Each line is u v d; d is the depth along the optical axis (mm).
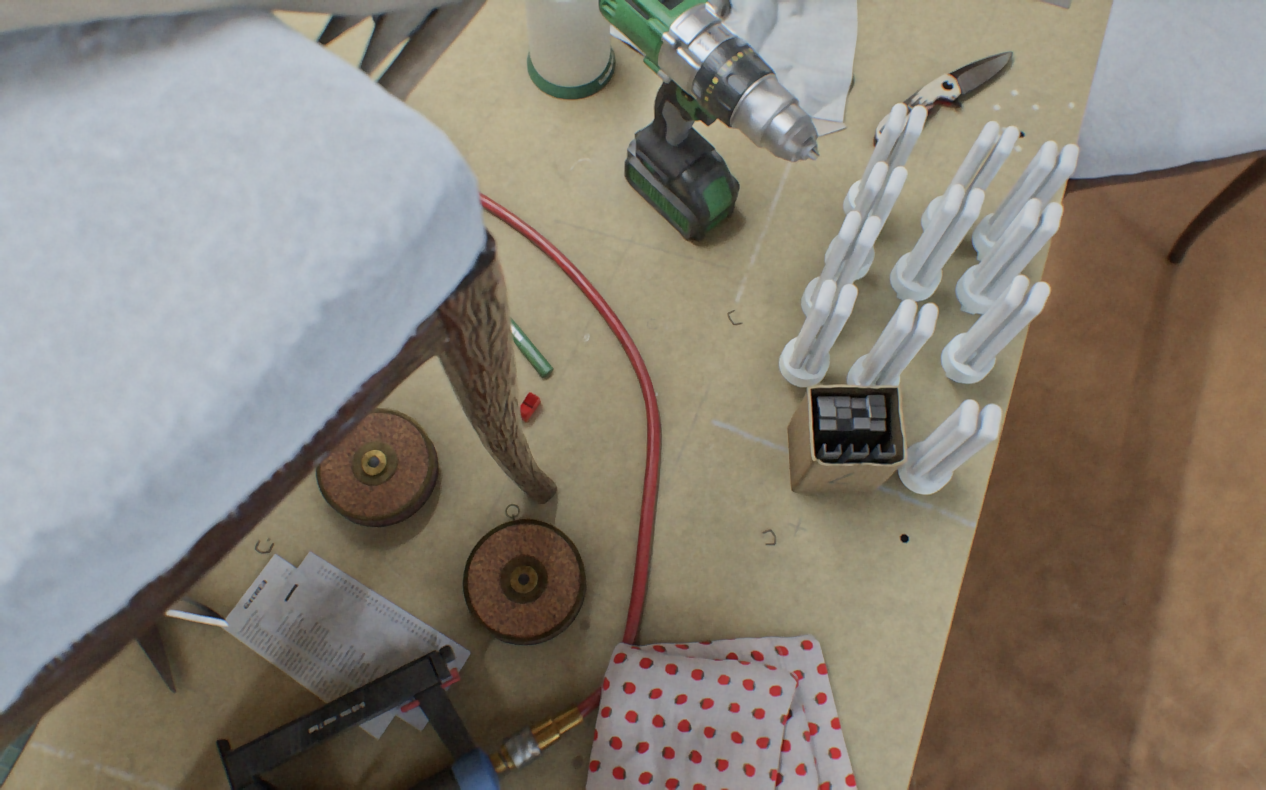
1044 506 1622
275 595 768
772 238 885
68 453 310
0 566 301
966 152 918
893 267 874
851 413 739
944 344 847
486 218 892
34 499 305
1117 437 1666
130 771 722
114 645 381
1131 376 1706
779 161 915
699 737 714
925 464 732
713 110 702
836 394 744
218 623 751
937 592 770
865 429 728
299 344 334
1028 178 752
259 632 758
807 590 770
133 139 345
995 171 755
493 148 920
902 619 762
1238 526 1610
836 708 738
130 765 723
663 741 712
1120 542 1600
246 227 337
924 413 824
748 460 809
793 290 866
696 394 830
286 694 742
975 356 788
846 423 732
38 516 305
